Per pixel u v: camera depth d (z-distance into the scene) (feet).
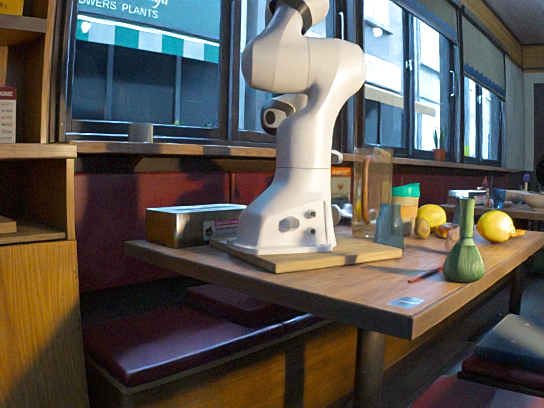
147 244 3.150
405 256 2.889
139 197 4.614
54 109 4.000
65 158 2.884
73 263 2.925
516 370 3.006
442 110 11.644
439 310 1.866
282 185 2.825
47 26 3.265
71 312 2.924
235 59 5.829
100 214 4.293
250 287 2.295
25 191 3.702
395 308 1.790
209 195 5.304
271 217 2.686
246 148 5.179
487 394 2.694
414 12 9.107
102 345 3.591
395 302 1.866
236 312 4.290
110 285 4.415
